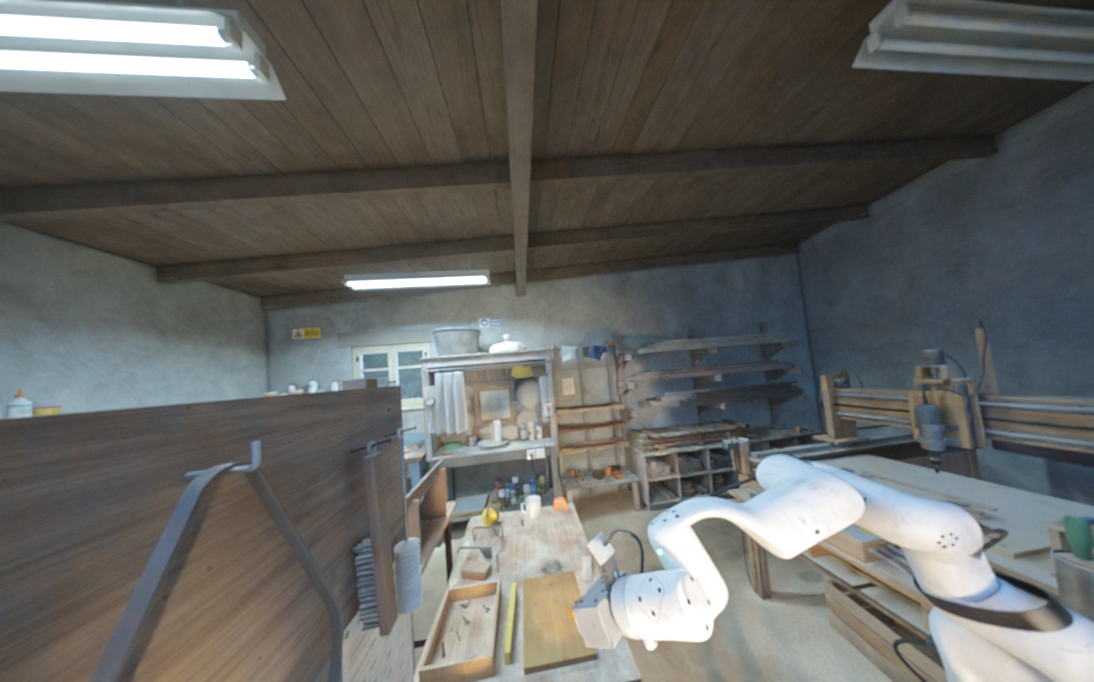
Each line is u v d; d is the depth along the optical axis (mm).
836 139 1815
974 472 1899
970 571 398
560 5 941
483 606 873
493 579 1012
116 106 1041
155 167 1306
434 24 942
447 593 897
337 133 1273
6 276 1474
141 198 1355
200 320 2359
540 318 3324
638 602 386
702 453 2940
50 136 1109
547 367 2669
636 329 3453
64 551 152
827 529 395
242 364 2686
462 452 2638
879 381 2924
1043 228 1864
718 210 2533
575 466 3247
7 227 1488
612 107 1348
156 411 195
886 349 2835
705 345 3111
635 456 2989
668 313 3517
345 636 363
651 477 2818
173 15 615
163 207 1385
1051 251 1841
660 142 1616
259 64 694
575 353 3034
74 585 155
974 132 1956
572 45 1063
